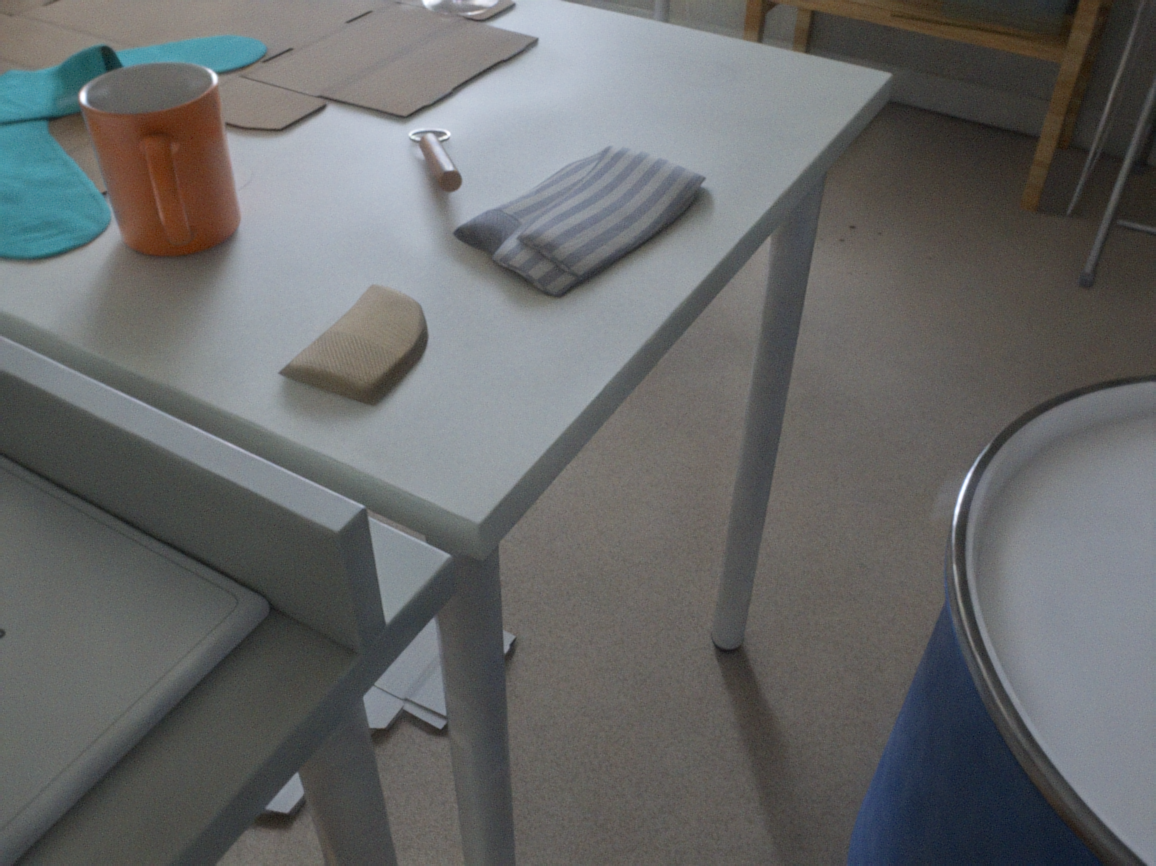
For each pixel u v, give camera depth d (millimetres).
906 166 2381
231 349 585
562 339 596
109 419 431
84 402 439
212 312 612
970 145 2471
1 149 755
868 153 2426
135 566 449
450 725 686
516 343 593
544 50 919
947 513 1547
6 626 423
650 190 707
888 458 1636
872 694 1305
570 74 880
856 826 725
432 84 853
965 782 513
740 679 1320
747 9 2302
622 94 851
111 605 433
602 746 1245
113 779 385
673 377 1780
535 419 544
